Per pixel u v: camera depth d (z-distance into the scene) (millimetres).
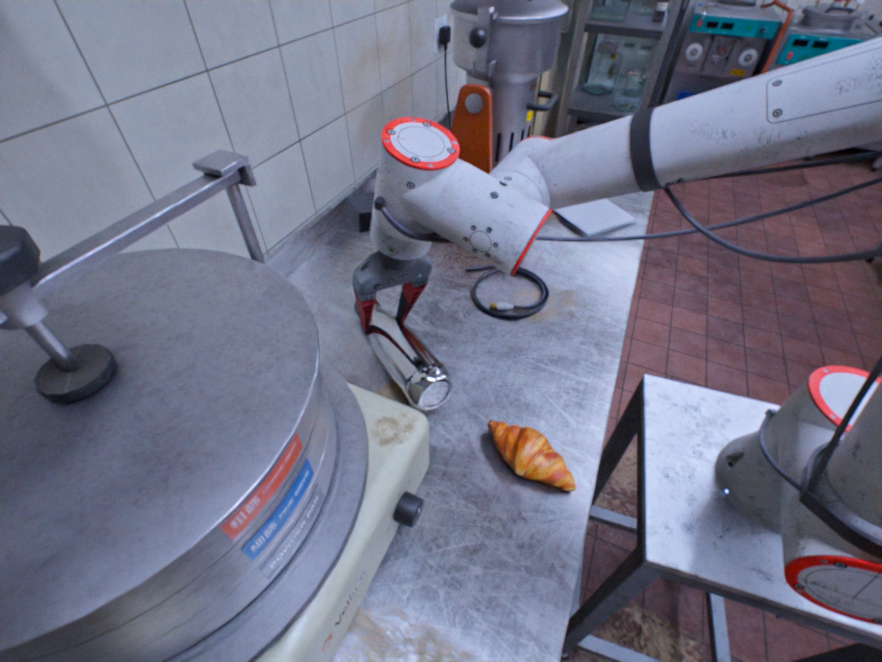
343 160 947
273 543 301
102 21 473
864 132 335
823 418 500
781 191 2893
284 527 307
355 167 997
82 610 203
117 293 359
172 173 598
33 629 197
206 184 331
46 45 437
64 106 465
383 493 420
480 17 762
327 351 720
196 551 239
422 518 530
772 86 354
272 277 379
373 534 407
